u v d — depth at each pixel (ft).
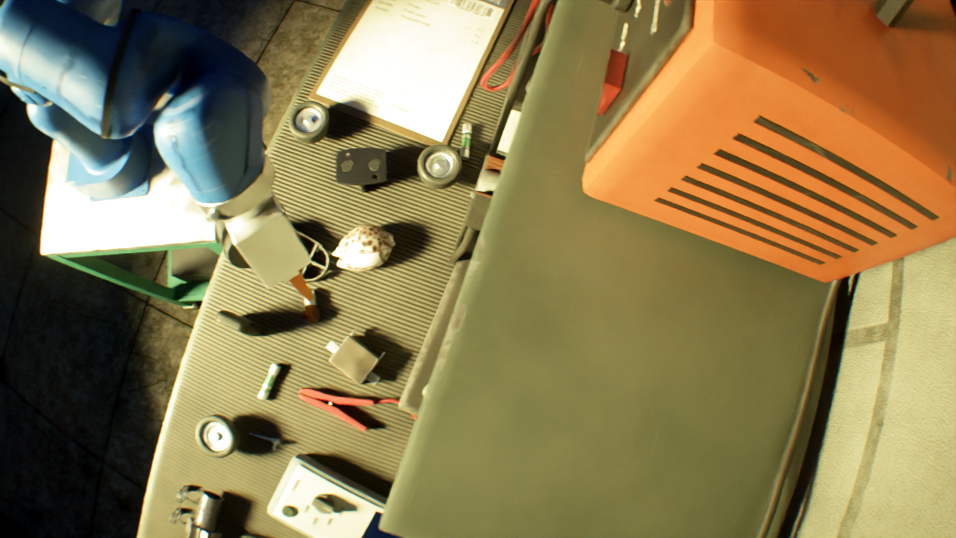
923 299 0.749
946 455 0.523
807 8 0.531
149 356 4.633
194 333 2.225
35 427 4.115
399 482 0.824
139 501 4.121
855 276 1.015
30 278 4.634
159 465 1.991
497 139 1.854
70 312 4.616
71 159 2.272
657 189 0.838
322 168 2.513
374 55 2.703
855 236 0.724
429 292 2.394
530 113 1.048
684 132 0.659
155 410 4.473
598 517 0.831
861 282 0.985
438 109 2.644
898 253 0.715
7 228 4.747
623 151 0.773
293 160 2.510
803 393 0.916
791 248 0.863
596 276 0.965
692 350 0.940
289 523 1.895
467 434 0.860
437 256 2.446
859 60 0.520
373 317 2.336
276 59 5.745
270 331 2.264
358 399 2.168
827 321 0.952
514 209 0.987
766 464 0.880
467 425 0.865
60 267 4.741
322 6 6.017
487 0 2.878
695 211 0.862
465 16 2.829
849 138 0.523
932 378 0.646
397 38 2.747
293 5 5.986
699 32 0.522
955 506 0.438
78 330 4.575
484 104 2.695
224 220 1.443
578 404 0.893
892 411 0.725
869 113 0.497
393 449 2.169
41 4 0.999
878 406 0.774
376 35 2.741
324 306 2.326
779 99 0.522
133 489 4.152
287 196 2.455
